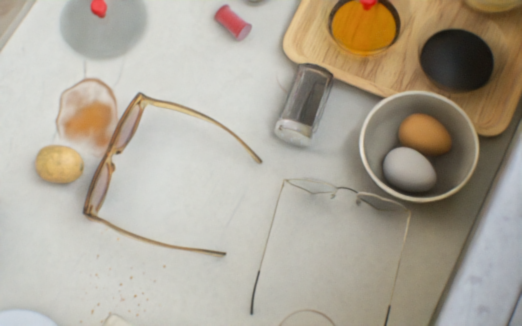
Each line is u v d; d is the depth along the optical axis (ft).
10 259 2.773
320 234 2.758
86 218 2.699
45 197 2.848
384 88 2.866
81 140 2.920
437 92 2.914
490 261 1.530
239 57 3.013
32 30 3.092
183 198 2.825
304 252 2.738
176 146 2.896
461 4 3.039
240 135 2.901
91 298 2.713
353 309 2.663
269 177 2.840
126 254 2.762
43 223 2.814
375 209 2.782
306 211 2.790
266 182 2.833
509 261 1.529
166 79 2.993
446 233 2.741
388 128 2.825
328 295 2.683
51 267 2.757
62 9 3.120
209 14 3.084
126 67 3.018
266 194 2.818
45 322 2.644
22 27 3.099
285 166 2.852
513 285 1.512
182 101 2.959
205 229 2.782
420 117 2.715
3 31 5.948
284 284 2.702
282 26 3.052
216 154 2.879
